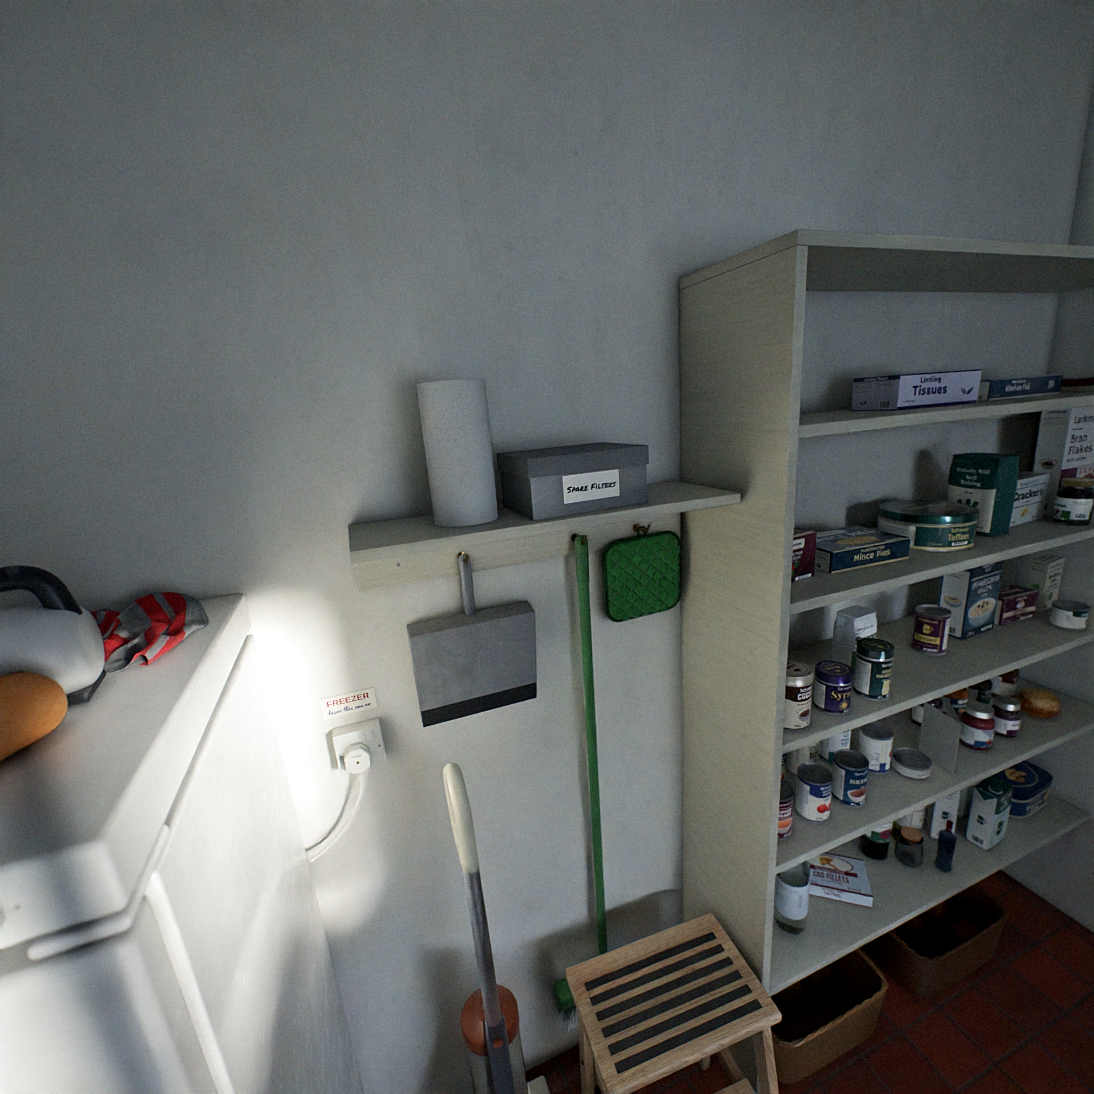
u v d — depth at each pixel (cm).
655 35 96.0
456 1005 129.8
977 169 130.0
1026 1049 139.8
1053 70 131.7
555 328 101.5
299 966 83.0
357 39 80.7
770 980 124.4
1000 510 126.2
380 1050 124.6
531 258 97.0
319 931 102.9
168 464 84.2
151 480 83.8
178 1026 42.0
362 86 82.2
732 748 116.3
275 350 85.9
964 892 171.7
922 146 122.6
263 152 79.7
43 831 37.5
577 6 90.4
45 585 53.3
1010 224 138.1
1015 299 145.0
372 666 103.3
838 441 133.3
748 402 95.1
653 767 135.4
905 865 151.3
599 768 129.2
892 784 133.3
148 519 84.8
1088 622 145.6
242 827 66.9
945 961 149.5
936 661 131.5
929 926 172.9
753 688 106.4
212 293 81.3
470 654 103.4
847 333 126.8
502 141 91.0
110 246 75.8
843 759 127.9
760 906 115.7
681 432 115.4
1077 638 137.4
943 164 125.9
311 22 78.3
